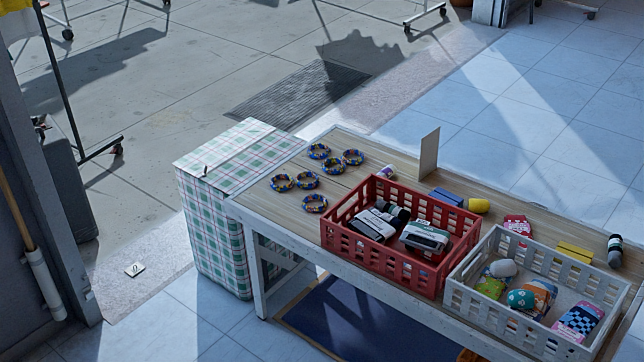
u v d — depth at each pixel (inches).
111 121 139.74
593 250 69.74
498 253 69.07
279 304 93.97
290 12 189.14
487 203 74.66
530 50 162.65
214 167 86.43
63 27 186.62
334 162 85.37
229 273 92.34
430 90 146.53
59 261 83.72
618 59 157.11
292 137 92.11
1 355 84.14
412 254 69.77
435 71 153.99
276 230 74.72
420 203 73.31
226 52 167.29
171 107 143.92
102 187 119.48
